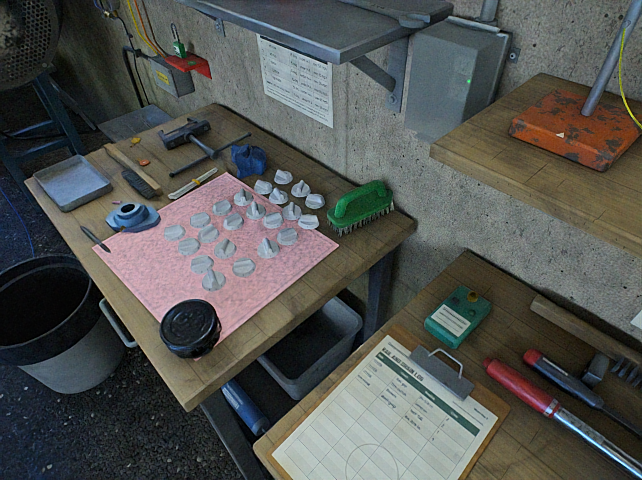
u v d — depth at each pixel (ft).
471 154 1.487
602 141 1.392
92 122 10.168
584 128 1.453
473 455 1.947
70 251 7.043
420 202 3.041
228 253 2.871
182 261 2.871
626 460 1.831
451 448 1.970
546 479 1.877
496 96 2.183
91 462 4.669
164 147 3.942
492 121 1.644
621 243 1.210
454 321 2.365
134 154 3.872
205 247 2.961
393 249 3.314
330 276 2.756
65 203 3.373
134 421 4.978
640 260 2.073
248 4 2.178
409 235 3.161
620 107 1.690
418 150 2.789
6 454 4.757
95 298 4.722
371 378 2.230
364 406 2.124
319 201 3.249
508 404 2.110
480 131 1.594
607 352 2.279
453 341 2.292
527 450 1.965
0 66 5.283
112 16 5.337
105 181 3.538
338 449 1.982
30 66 5.364
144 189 3.419
